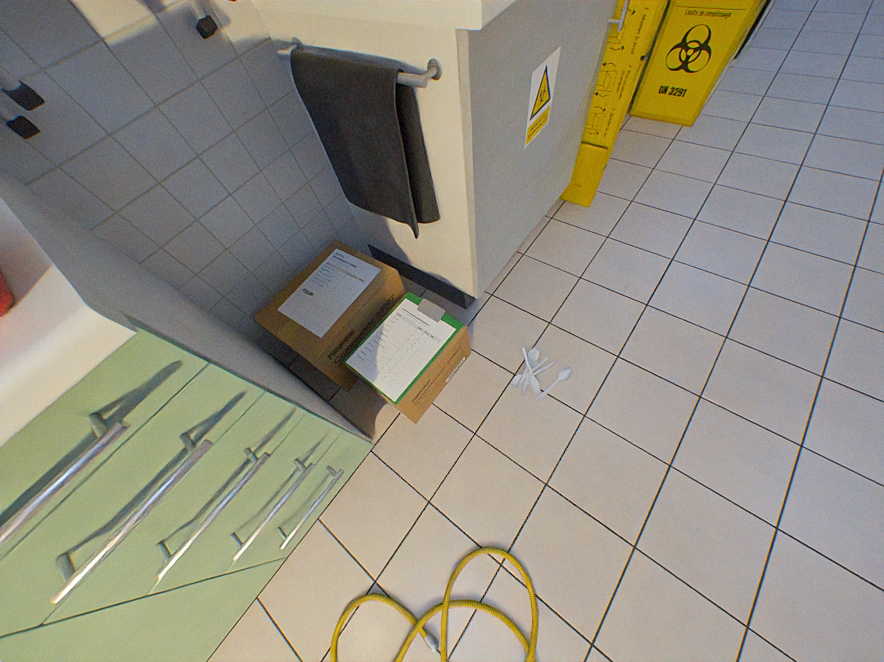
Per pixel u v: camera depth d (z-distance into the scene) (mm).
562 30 693
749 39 1685
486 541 873
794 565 755
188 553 510
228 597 682
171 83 653
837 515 786
